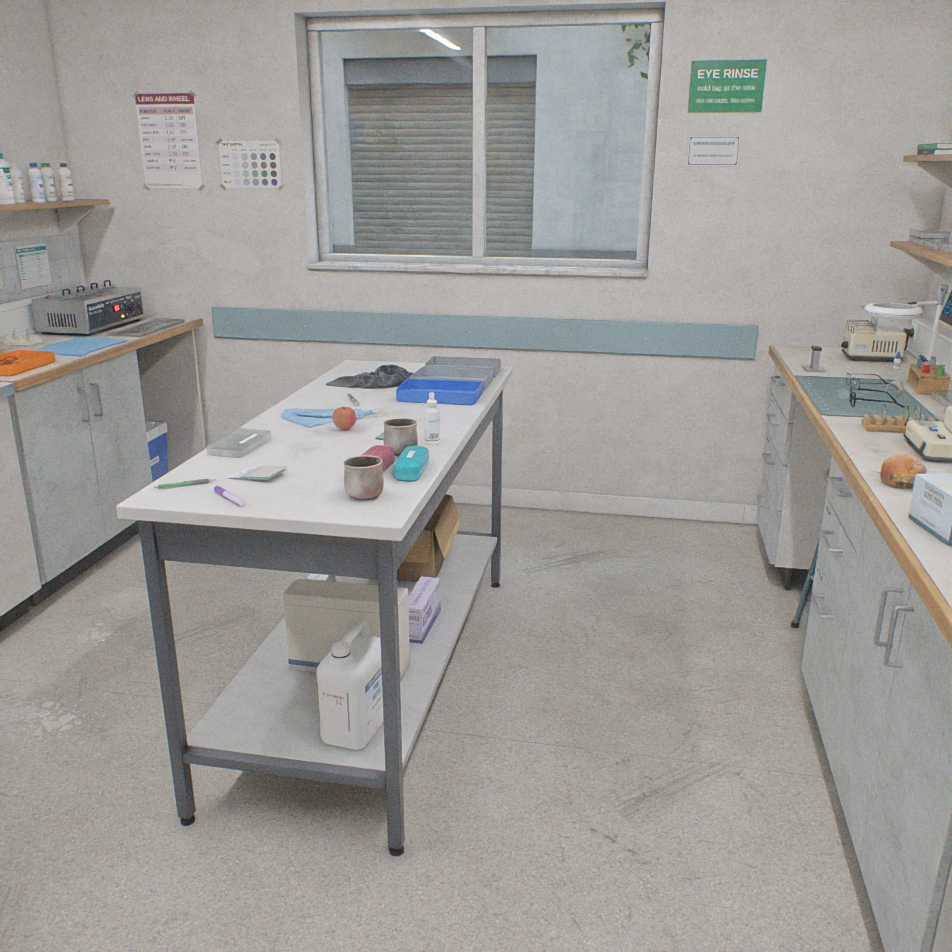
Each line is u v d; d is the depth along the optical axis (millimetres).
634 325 4017
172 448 4609
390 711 2047
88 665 3015
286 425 2575
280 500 2000
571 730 2677
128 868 2147
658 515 4295
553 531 4133
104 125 4190
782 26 3536
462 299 4142
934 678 1617
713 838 2249
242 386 4502
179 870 2141
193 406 4505
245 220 4213
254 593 3525
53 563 3396
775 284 3861
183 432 4566
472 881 2111
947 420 2341
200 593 3524
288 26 3888
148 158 4201
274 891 2080
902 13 3446
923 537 1812
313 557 1957
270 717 2355
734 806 2361
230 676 2953
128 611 3380
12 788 2420
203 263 4324
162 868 2147
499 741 2625
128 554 3874
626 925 1990
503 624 3294
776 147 3683
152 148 4182
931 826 1583
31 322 3948
